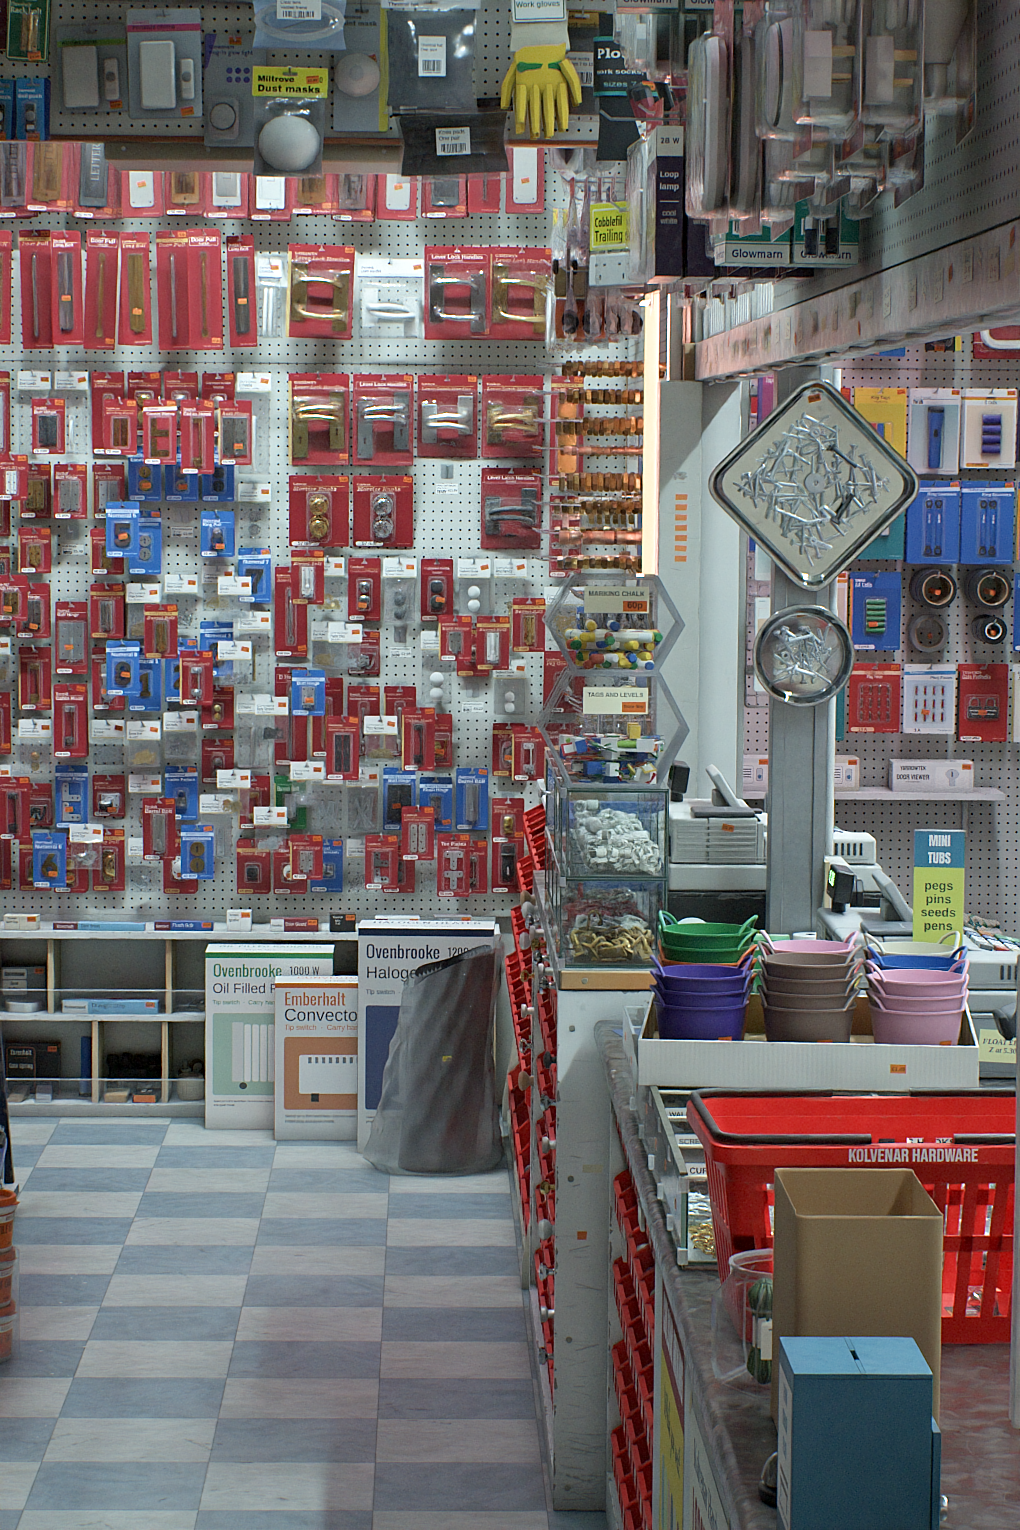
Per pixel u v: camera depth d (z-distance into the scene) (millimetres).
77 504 9945
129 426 9864
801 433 6234
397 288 9998
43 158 9748
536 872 7666
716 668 7849
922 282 4221
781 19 3838
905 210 4376
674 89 6450
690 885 6502
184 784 10067
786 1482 3195
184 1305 7795
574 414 9947
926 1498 3155
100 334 9904
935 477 10075
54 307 9783
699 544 7737
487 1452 6675
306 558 9878
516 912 9905
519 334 9924
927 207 4183
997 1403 3726
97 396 9977
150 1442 6722
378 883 9985
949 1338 3976
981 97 3781
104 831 10072
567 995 6236
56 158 9748
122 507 10001
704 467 7812
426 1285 8001
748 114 4203
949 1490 3412
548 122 7557
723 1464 3522
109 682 9923
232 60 7750
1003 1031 5343
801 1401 3145
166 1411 6939
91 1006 9971
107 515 9884
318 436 9951
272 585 10060
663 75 6096
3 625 10037
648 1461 5492
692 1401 4307
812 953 4994
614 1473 6150
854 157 3550
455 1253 8321
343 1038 9643
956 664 10120
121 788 10069
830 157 3577
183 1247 8359
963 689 10055
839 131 3381
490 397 9938
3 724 10051
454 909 10147
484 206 9879
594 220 5885
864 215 4786
